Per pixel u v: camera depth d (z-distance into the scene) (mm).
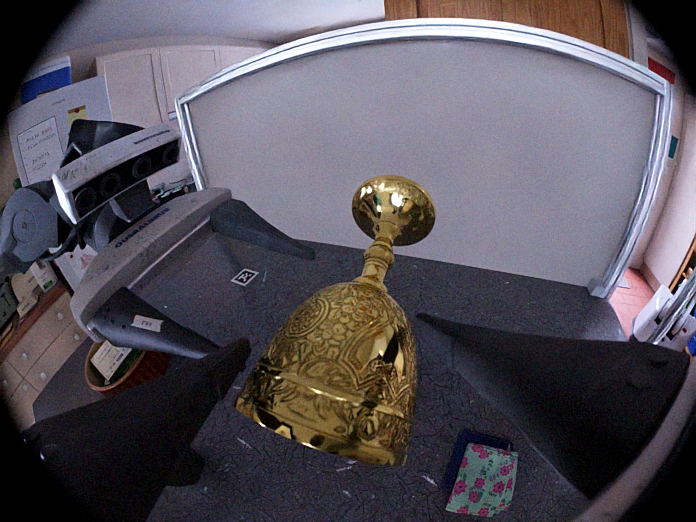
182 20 986
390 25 337
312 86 507
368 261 139
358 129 538
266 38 2036
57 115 411
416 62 398
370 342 81
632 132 253
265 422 59
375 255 139
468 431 284
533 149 403
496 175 473
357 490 243
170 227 131
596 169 349
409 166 547
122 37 745
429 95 433
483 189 505
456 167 503
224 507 204
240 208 169
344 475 263
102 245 111
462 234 591
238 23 1427
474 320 479
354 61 439
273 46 2280
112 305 85
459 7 429
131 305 90
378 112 496
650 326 819
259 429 323
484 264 611
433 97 432
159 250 126
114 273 94
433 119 461
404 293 571
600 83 243
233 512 200
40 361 468
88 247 760
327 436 57
